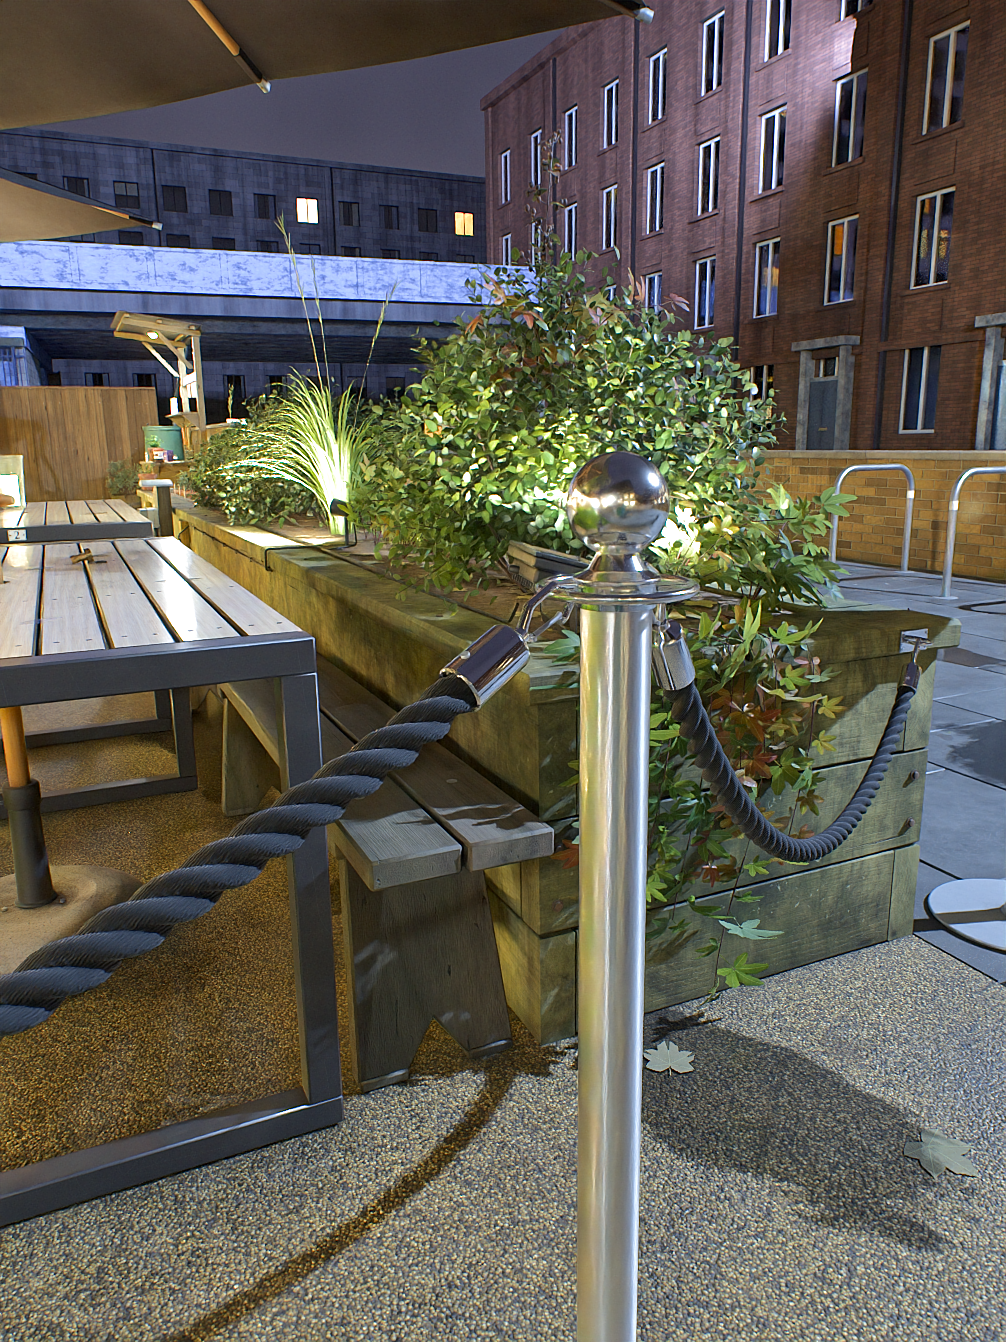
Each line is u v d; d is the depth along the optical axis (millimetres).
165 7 2248
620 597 620
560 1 2089
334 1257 1207
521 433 1825
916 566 7413
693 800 1521
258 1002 1762
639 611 655
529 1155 1375
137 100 2575
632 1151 760
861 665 1753
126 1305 1144
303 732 1290
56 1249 1225
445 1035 1656
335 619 2557
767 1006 1727
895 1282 1160
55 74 2520
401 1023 1538
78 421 12897
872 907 1900
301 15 2211
